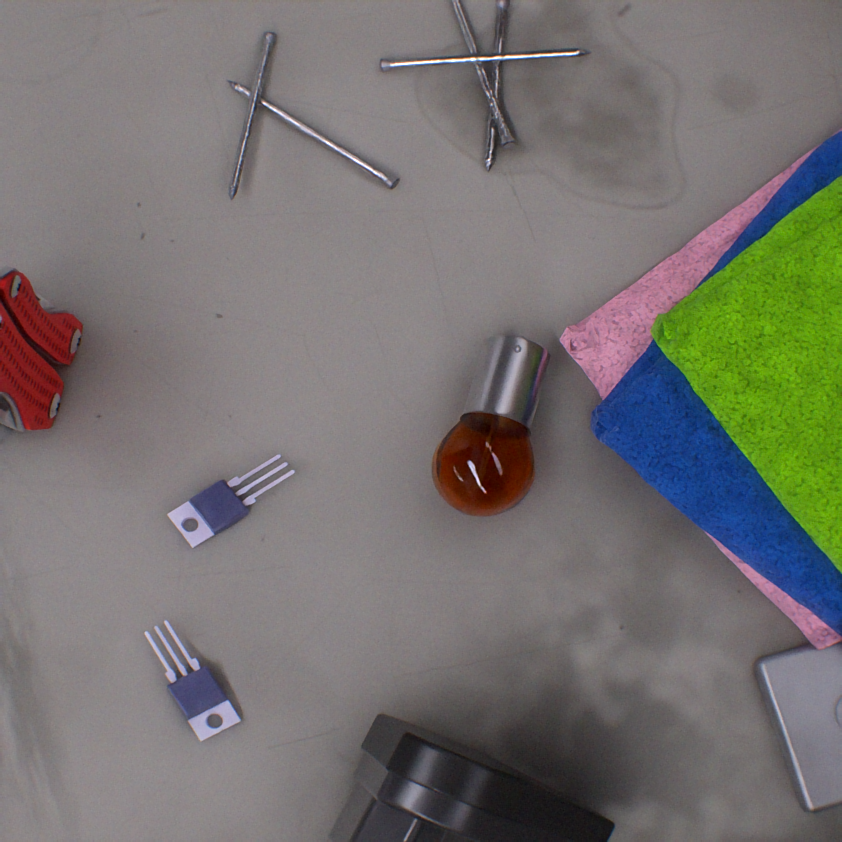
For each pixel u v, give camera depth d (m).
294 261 0.446
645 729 0.419
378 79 0.459
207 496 0.425
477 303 0.444
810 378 0.416
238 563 0.427
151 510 0.430
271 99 0.457
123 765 0.414
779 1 0.467
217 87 0.458
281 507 0.431
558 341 0.442
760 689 0.422
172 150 0.453
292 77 0.459
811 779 0.411
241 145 0.447
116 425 0.435
